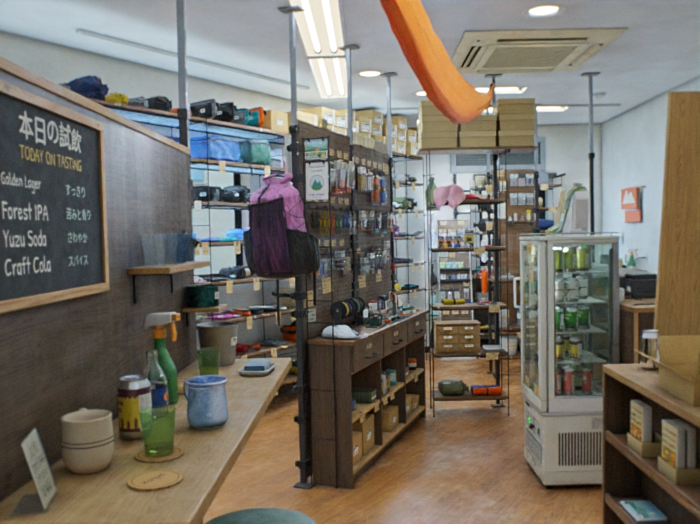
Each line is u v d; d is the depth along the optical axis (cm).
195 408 140.6
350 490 349.4
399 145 658.1
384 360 443.5
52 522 95.5
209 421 140.4
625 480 230.8
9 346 107.8
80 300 135.3
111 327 151.5
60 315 126.3
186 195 217.6
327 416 354.4
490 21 374.4
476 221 745.7
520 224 628.2
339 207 403.9
